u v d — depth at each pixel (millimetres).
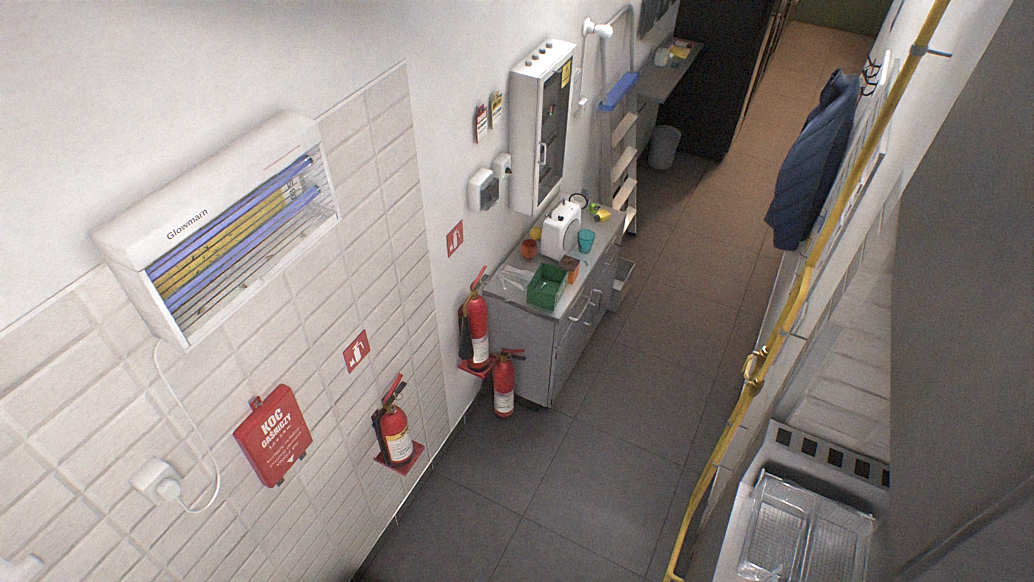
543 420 3171
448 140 1988
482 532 2750
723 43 4282
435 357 2511
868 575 1748
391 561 2649
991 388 572
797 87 5859
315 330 1685
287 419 1637
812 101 5672
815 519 1756
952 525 548
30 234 927
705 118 4702
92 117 950
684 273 3983
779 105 5599
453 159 2063
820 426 1802
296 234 1403
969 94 1030
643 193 4585
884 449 1743
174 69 1046
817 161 2544
